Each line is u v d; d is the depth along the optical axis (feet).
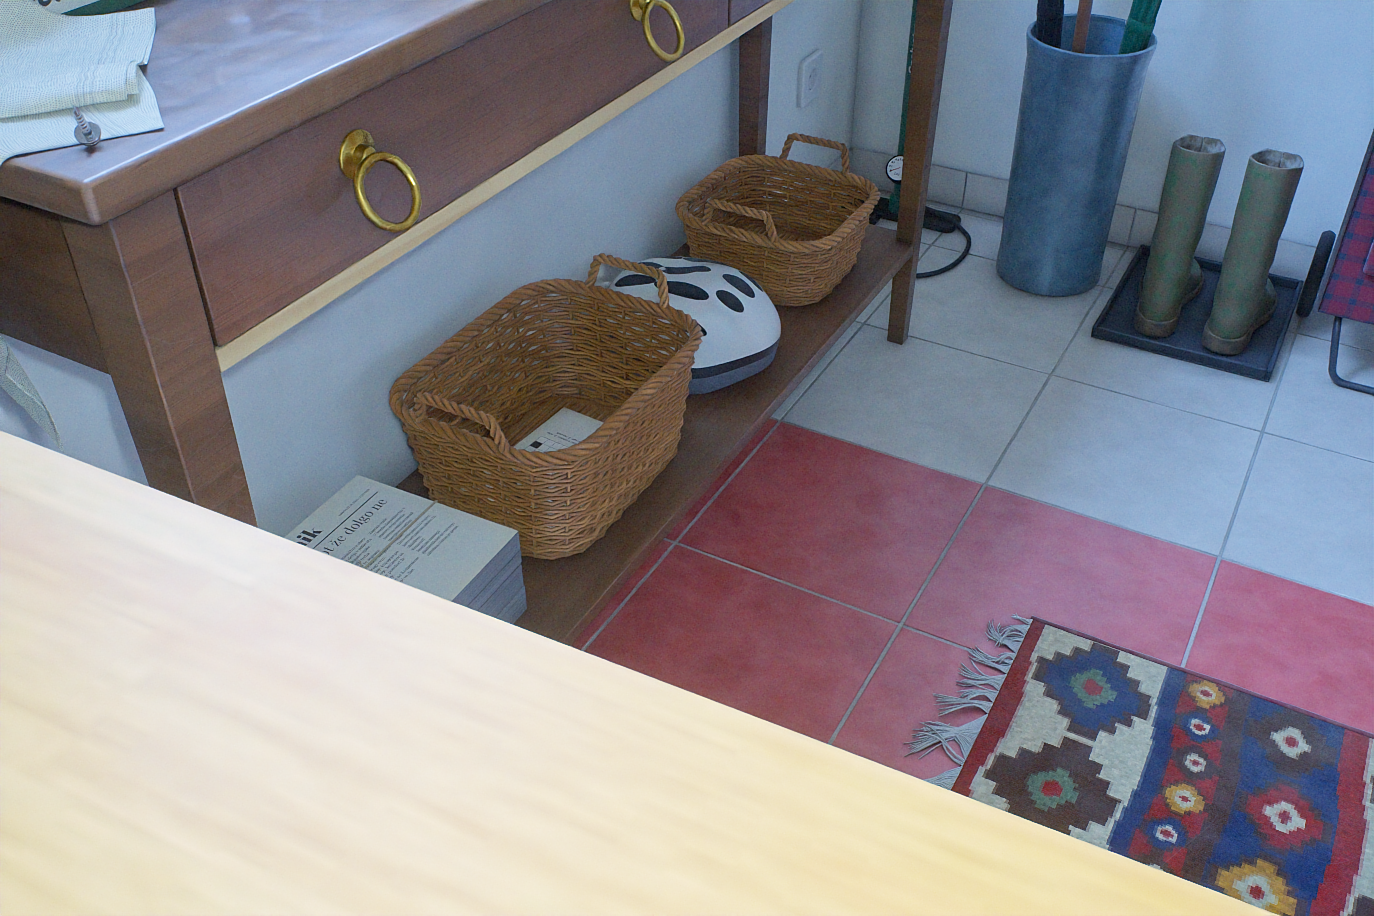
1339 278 6.526
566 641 4.452
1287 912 4.273
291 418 4.514
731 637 5.312
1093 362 6.983
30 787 1.175
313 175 2.684
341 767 1.194
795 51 7.381
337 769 1.192
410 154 2.938
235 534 1.459
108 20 2.664
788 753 1.207
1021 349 7.087
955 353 7.055
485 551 4.250
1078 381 6.840
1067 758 4.789
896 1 7.953
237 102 2.370
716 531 5.851
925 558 5.705
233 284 2.576
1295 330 7.255
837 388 6.780
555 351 5.447
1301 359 7.009
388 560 4.214
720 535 5.829
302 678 1.283
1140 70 6.781
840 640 5.298
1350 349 7.090
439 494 4.780
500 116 3.198
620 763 1.198
